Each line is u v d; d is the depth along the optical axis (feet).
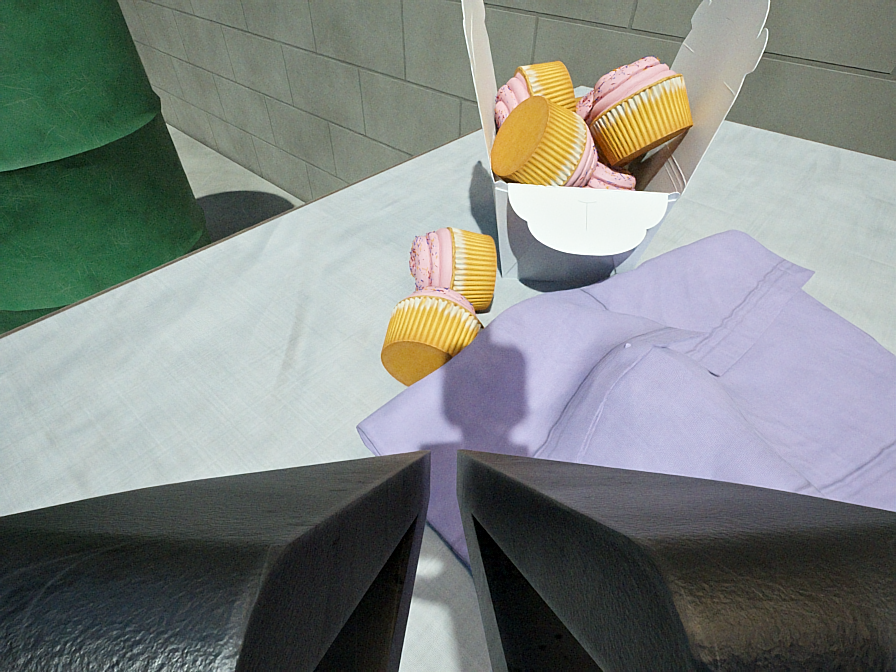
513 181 1.016
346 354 1.057
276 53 5.292
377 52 4.245
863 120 2.299
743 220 1.508
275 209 6.472
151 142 3.510
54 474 0.836
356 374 1.015
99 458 0.860
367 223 1.465
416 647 0.653
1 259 3.161
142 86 3.433
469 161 1.803
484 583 0.230
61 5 2.732
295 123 5.754
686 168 1.007
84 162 3.090
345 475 0.178
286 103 5.666
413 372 0.928
